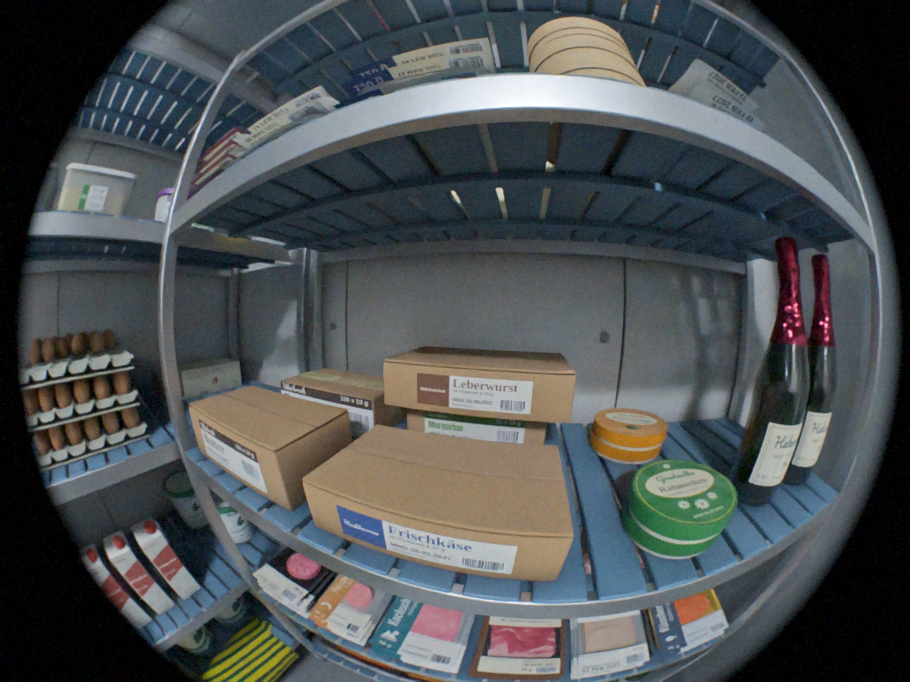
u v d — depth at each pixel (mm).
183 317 524
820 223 88
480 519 167
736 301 392
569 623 280
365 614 271
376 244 542
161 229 224
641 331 460
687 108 83
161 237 227
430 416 399
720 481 163
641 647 142
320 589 314
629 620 221
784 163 61
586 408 495
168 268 228
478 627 300
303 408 315
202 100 237
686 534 126
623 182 201
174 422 237
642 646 143
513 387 327
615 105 97
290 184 225
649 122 95
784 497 110
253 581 277
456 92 117
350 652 321
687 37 119
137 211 300
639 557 374
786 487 122
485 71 140
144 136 203
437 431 398
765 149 67
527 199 292
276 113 175
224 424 225
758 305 371
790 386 126
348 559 165
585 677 132
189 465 242
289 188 240
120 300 299
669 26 118
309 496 193
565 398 312
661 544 141
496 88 111
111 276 259
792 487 112
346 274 599
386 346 585
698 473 190
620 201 256
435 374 352
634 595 110
